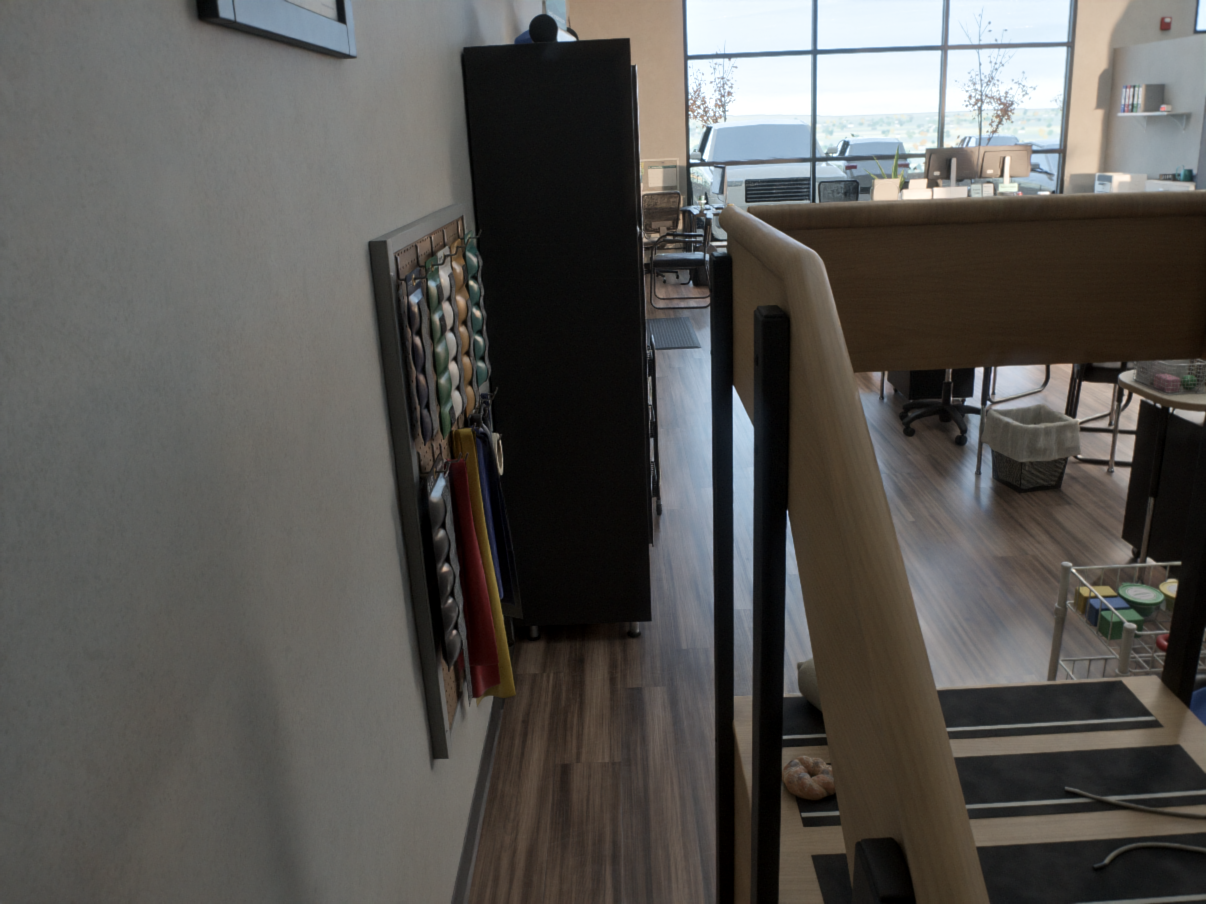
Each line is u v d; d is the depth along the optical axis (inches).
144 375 31.63
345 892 50.40
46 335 26.11
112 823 28.21
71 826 26.08
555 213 107.84
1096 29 419.23
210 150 37.51
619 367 113.54
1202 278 58.54
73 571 26.96
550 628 129.66
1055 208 56.88
